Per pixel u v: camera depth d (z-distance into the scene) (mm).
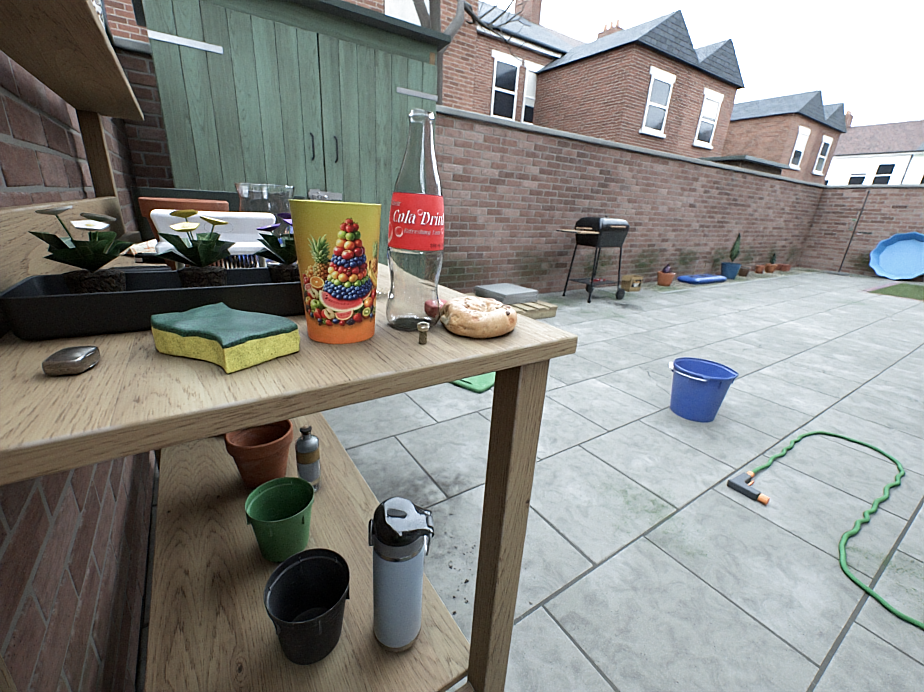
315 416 1336
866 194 8323
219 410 253
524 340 409
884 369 2930
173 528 866
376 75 2422
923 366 3034
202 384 279
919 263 7787
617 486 1516
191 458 1094
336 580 692
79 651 589
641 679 893
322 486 1014
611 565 1175
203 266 426
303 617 694
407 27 2373
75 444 218
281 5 2089
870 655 971
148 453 1418
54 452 214
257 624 682
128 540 956
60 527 592
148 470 1361
